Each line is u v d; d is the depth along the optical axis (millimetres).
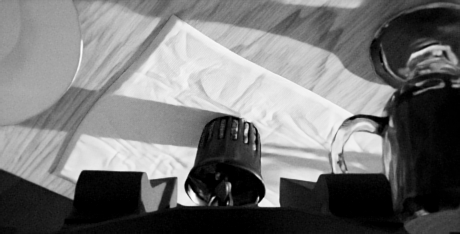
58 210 1300
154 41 460
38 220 1355
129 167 558
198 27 449
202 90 488
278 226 176
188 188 491
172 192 278
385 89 473
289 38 448
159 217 175
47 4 427
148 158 547
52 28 440
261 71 470
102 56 475
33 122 530
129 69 480
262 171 546
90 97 505
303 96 483
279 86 478
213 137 489
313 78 471
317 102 486
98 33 461
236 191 488
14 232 196
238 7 435
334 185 218
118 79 488
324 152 523
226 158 468
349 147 516
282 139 517
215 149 479
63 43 447
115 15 448
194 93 491
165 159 546
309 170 539
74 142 541
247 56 463
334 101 485
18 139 546
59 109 517
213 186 490
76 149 547
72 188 585
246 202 499
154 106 504
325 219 176
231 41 455
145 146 537
